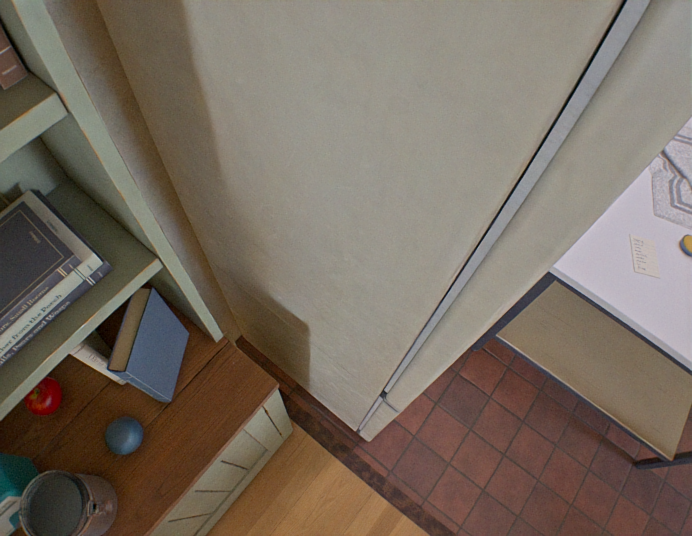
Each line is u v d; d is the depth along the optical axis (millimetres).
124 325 665
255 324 1330
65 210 603
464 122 293
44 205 544
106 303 540
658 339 1028
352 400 1191
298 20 322
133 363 652
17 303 456
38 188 598
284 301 923
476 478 1523
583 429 1618
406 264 480
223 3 362
